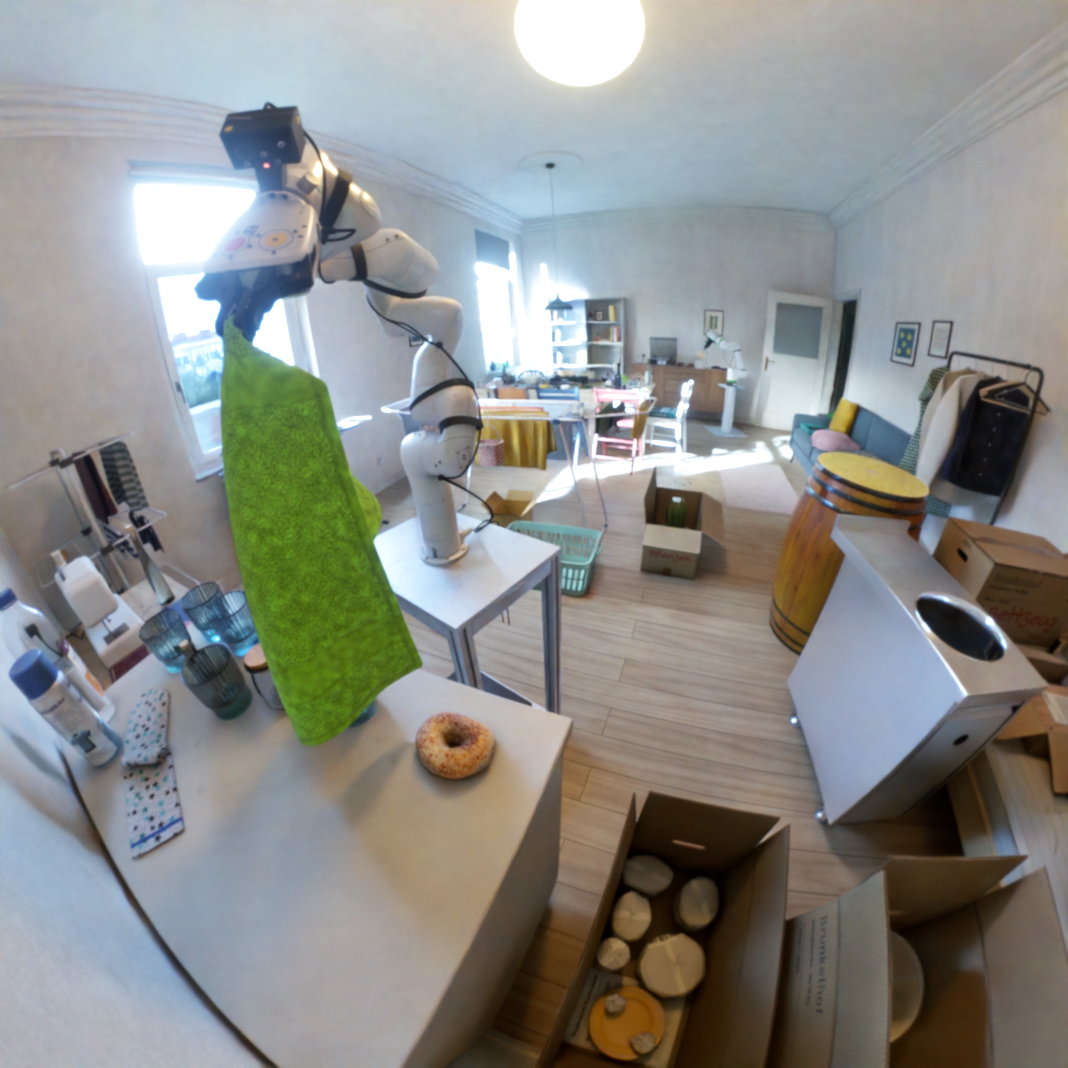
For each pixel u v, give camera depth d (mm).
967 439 1281
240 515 287
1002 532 1016
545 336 6186
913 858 307
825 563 1343
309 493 299
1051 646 798
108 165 937
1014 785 524
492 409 2464
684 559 2170
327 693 364
